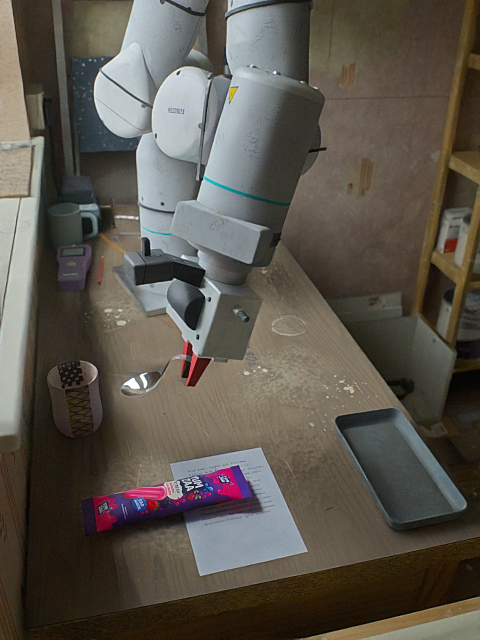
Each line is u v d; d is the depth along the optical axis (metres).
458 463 1.961
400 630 0.624
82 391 0.818
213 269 0.673
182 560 0.694
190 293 0.678
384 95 1.935
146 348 1.060
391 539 0.724
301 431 0.885
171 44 0.915
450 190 2.167
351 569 0.697
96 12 1.629
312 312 1.175
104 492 0.779
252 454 0.841
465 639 0.616
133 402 0.934
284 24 0.729
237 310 0.645
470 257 1.966
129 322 1.131
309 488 0.792
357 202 2.103
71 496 0.772
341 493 0.785
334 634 0.620
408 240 2.230
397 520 0.745
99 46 1.672
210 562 0.691
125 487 0.787
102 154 1.820
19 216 1.030
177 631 0.698
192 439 0.867
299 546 0.712
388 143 2.021
